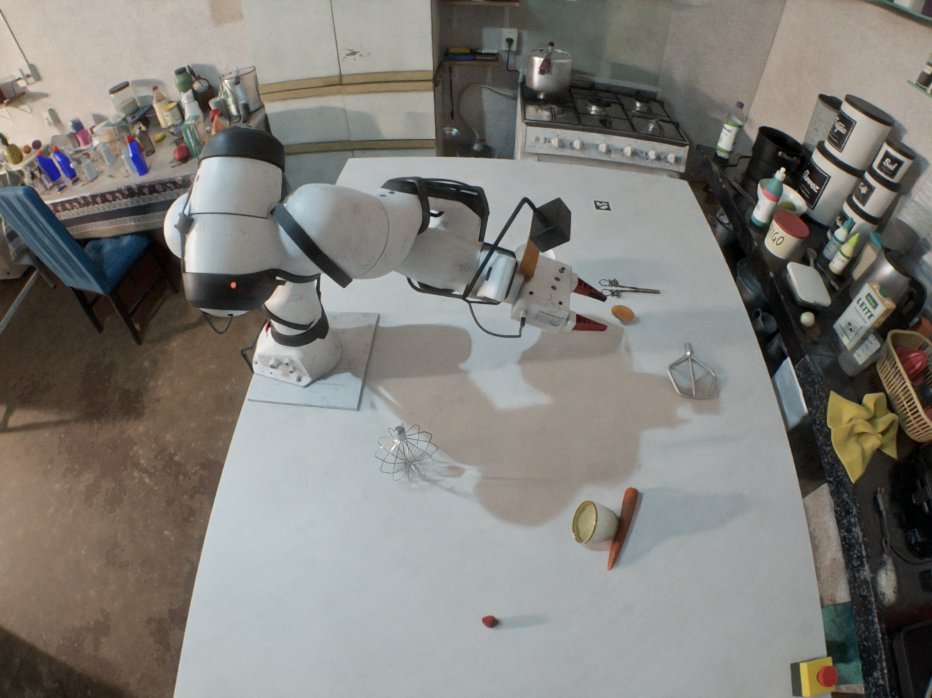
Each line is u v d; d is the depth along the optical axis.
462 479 0.882
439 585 0.759
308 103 1.901
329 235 0.450
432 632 0.708
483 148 2.215
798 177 1.417
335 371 1.017
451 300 1.153
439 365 1.038
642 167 1.771
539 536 0.812
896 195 1.049
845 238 1.111
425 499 0.857
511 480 0.880
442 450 0.918
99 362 2.055
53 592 1.320
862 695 0.924
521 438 0.933
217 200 0.406
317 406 0.969
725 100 1.953
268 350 0.956
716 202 2.194
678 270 1.233
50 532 1.477
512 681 0.654
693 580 0.743
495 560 0.787
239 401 1.928
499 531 0.820
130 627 1.295
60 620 1.256
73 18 1.567
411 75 1.770
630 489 0.836
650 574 0.757
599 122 1.708
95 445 1.759
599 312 1.132
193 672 0.626
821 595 1.288
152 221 1.838
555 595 0.745
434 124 1.985
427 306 1.142
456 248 0.659
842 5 1.097
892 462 0.773
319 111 1.940
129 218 1.820
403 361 1.045
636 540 0.799
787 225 1.113
